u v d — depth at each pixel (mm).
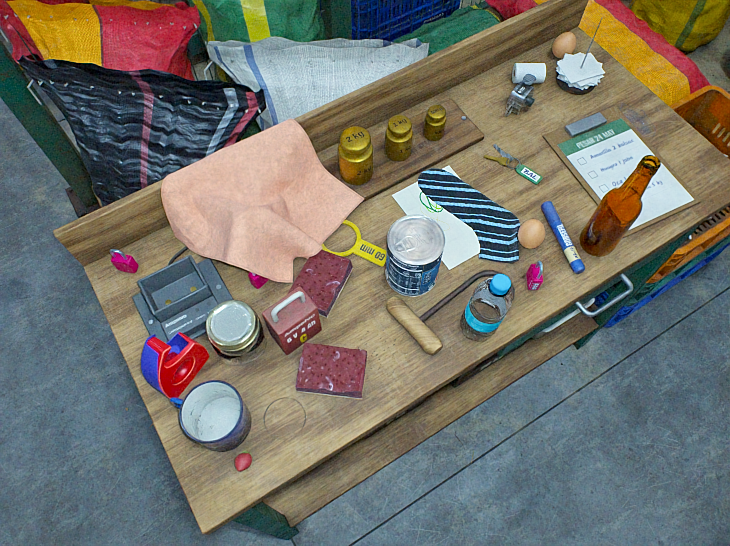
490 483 1630
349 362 874
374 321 932
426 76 1087
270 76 1253
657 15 2304
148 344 780
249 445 844
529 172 1061
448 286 960
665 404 1730
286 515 1411
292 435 850
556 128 1113
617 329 1840
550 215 1002
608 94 1152
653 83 1924
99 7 1247
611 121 1115
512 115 1128
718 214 1639
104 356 1809
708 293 1896
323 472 1456
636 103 1141
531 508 1600
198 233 955
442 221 1017
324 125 1036
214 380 805
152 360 781
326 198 1025
